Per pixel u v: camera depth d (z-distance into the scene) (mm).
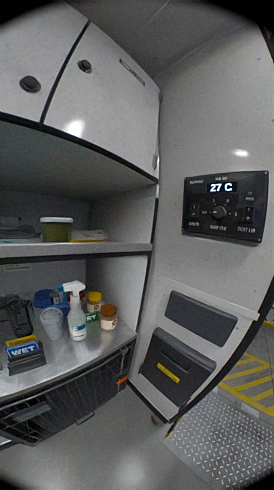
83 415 366
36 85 84
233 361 246
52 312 381
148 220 414
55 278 742
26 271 603
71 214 733
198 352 310
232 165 210
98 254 285
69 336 402
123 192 512
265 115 114
